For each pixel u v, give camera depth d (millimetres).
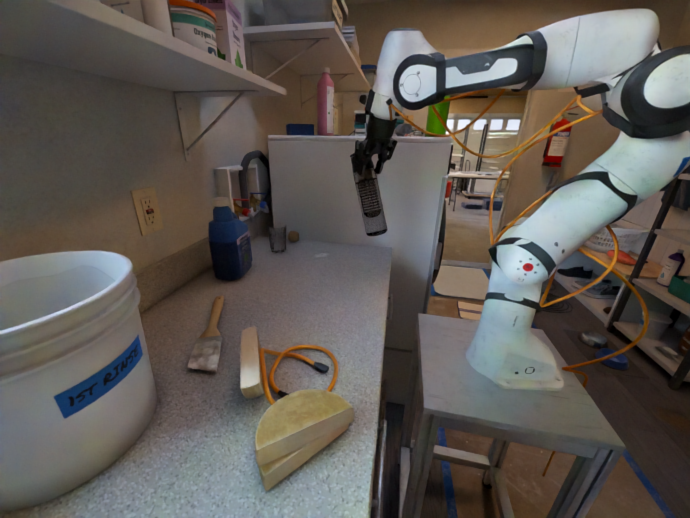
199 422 438
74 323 305
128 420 391
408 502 768
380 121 728
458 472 1221
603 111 527
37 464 317
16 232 474
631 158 488
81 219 571
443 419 639
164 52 420
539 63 494
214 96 848
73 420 327
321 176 1163
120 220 653
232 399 477
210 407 463
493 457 1098
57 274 445
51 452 321
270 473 348
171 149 781
